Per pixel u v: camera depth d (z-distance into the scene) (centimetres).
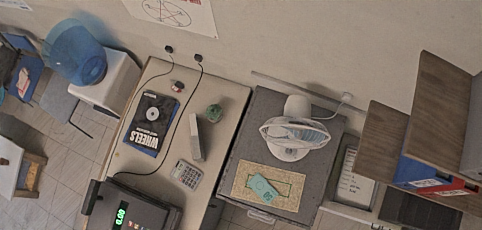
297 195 133.7
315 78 116.2
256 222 229.8
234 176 135.4
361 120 140.3
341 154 162.4
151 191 140.0
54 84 202.8
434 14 57.3
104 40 153.4
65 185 231.4
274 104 142.4
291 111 109.6
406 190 107.2
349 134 164.7
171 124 146.9
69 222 224.7
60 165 234.9
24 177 217.1
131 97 149.5
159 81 151.4
